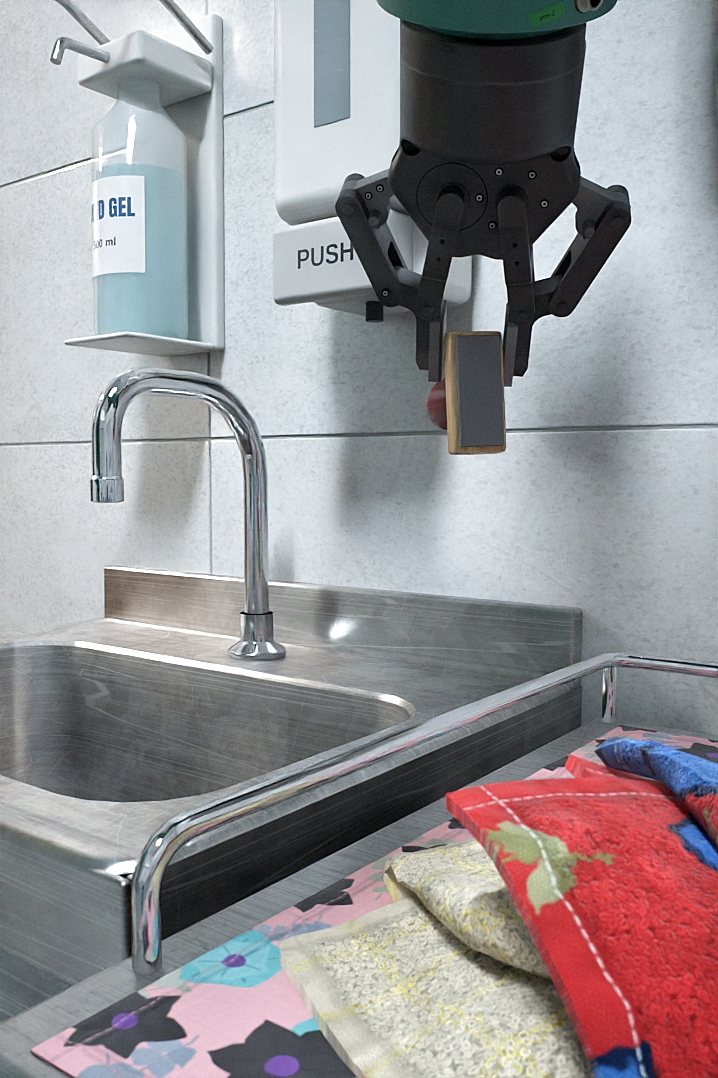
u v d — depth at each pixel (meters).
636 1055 0.167
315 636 0.706
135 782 0.692
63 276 0.883
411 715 0.528
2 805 0.372
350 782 0.407
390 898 0.298
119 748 0.704
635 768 0.238
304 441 0.721
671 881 0.192
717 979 0.175
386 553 0.681
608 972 0.176
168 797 0.671
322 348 0.705
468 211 0.425
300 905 0.293
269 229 0.729
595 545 0.587
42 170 0.893
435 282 0.451
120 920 0.311
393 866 0.292
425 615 0.647
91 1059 0.215
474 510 0.636
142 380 0.581
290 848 0.376
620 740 0.243
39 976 0.344
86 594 0.888
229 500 0.771
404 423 0.666
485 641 0.621
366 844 0.344
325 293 0.575
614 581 0.581
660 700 0.568
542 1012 0.197
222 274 0.756
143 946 0.253
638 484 0.568
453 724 0.374
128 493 0.845
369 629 0.676
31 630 0.780
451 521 0.647
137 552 0.842
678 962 0.178
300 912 0.289
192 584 0.782
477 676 0.616
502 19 0.337
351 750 0.327
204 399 0.629
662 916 0.185
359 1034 0.218
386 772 0.427
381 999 0.231
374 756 0.332
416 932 0.259
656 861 0.196
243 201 0.744
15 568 0.954
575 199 0.421
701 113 0.534
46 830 0.345
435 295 0.456
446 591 0.653
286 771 0.420
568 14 0.340
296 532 0.730
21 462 0.938
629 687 0.579
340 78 0.565
